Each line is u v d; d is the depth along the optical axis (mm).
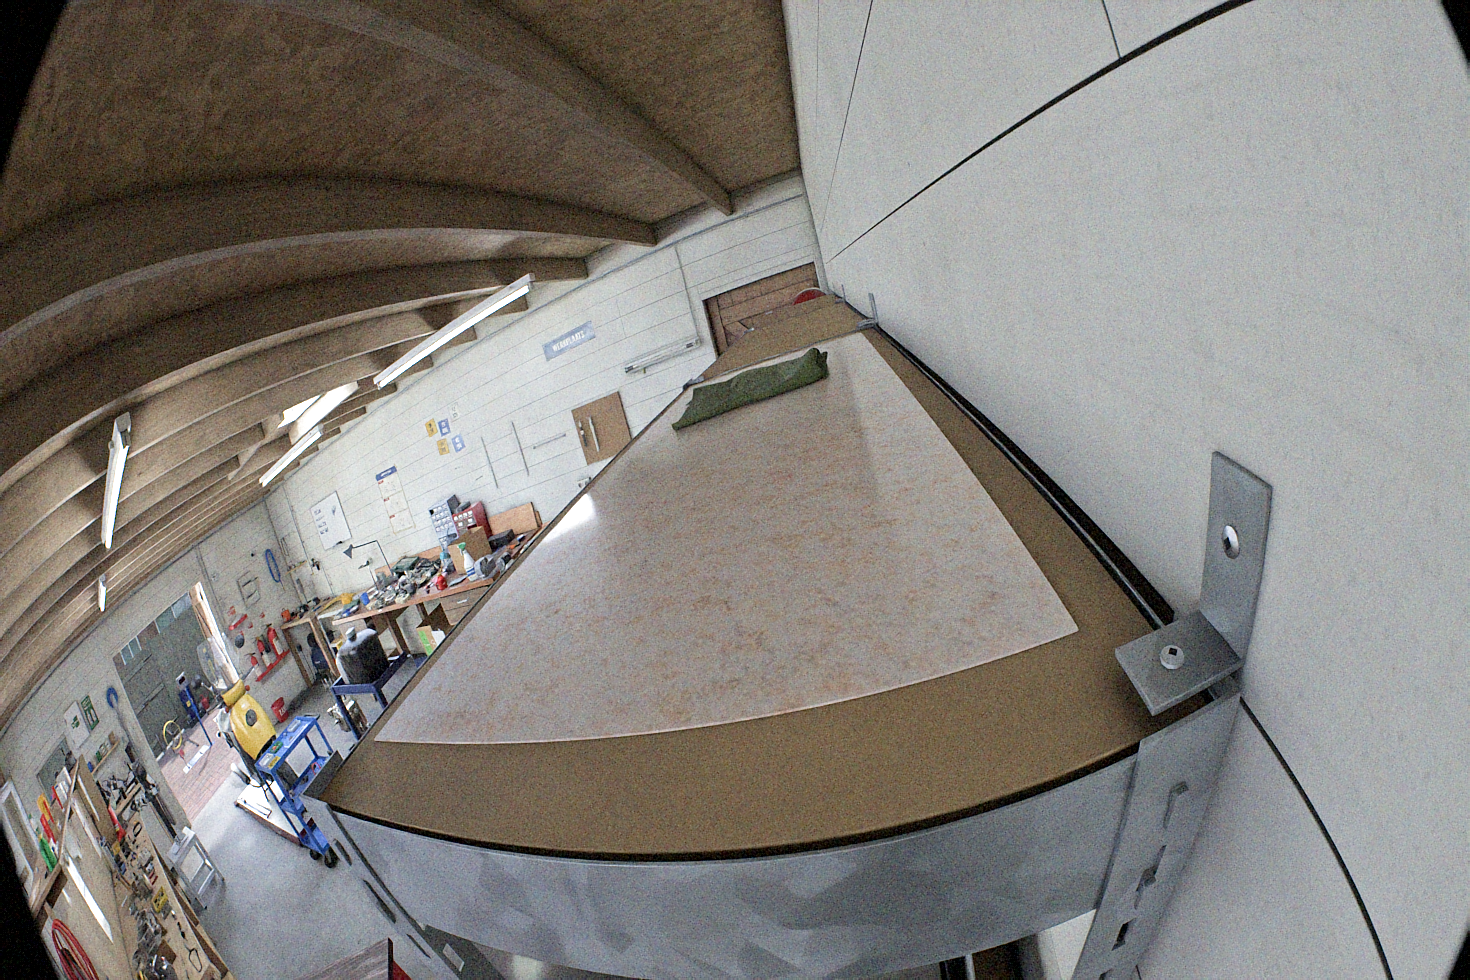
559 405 3980
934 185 319
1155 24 69
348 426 4337
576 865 126
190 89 262
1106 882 108
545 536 424
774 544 267
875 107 432
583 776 158
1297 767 59
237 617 4086
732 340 3771
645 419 3932
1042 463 239
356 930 1844
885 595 195
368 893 179
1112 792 98
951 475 267
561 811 146
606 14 882
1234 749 89
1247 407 79
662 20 996
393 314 2292
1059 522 193
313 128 630
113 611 2049
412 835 144
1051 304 188
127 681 3690
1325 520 54
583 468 4124
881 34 322
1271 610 75
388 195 1044
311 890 2079
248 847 2392
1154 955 119
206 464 1690
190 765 3783
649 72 1250
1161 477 127
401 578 4197
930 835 106
